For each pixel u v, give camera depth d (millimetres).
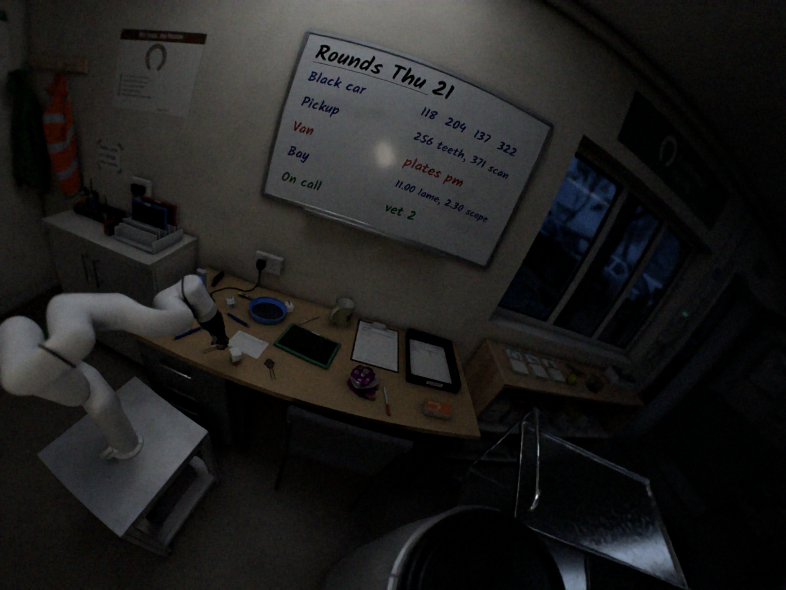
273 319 1184
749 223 1060
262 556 784
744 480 1059
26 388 236
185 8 718
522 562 392
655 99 839
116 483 477
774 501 1063
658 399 2178
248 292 1285
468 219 1186
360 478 1312
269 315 1193
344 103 969
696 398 1739
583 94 891
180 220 1208
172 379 915
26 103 717
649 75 762
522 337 1506
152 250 968
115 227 1019
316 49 858
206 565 659
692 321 1460
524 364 1347
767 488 1213
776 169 670
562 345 1540
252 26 798
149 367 895
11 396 702
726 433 1342
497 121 982
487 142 1026
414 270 1322
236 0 731
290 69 904
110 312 402
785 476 1118
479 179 1102
